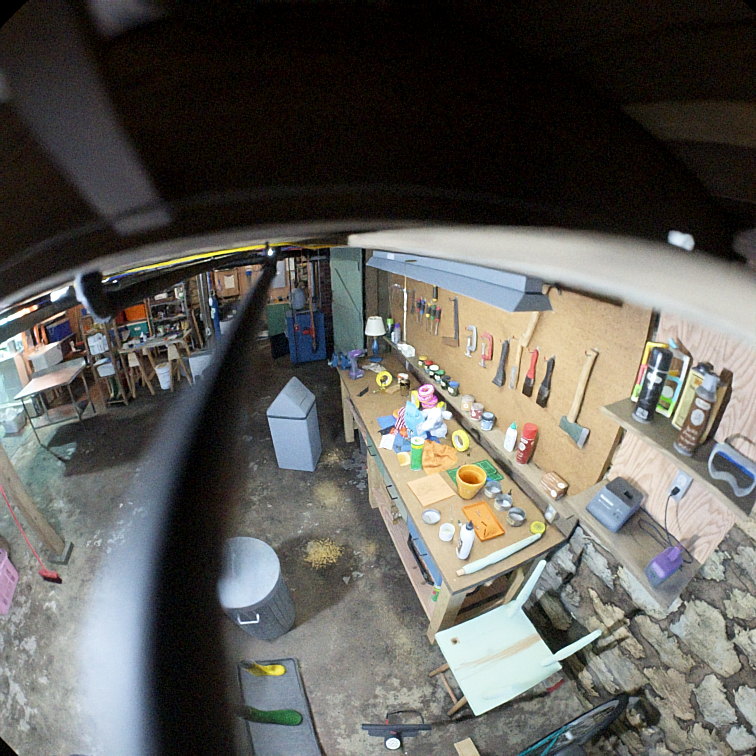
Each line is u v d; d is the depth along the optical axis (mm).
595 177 277
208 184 185
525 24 138
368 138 206
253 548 1466
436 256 474
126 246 179
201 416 81
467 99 207
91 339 3391
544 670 792
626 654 748
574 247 115
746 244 420
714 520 511
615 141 261
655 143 276
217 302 6481
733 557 432
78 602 1174
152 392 4289
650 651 638
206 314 4311
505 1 110
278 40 140
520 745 741
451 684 1194
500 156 240
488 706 697
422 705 1083
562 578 1247
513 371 1414
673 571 519
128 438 3204
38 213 125
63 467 2475
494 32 166
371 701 1113
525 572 1336
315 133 192
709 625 417
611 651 832
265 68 152
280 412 2660
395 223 246
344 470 2971
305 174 206
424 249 258
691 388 564
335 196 221
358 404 2309
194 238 200
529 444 1324
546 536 1197
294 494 2651
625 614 836
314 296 5120
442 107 206
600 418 993
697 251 412
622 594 880
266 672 1180
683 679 402
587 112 235
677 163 305
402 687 1197
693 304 68
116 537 1874
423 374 2312
